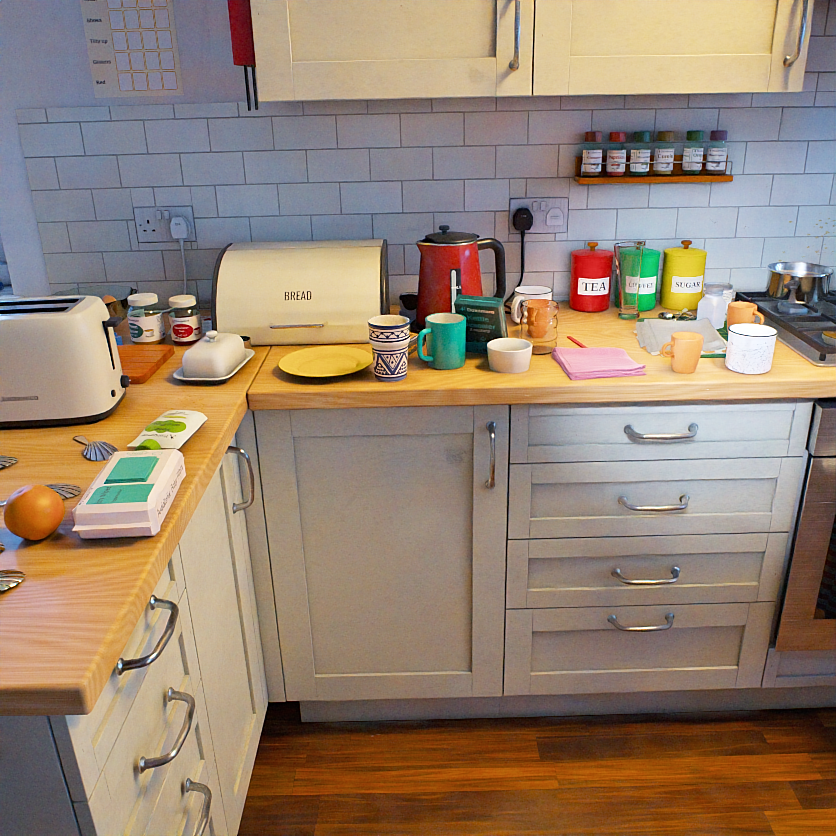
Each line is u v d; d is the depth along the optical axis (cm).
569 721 188.9
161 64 180.9
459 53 151.7
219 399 143.2
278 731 187.8
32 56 179.9
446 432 154.6
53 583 89.9
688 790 169.3
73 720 80.5
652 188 192.7
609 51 151.8
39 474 116.1
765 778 171.7
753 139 188.5
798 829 159.5
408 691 179.5
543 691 180.0
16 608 85.6
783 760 176.1
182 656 119.5
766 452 157.2
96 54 179.8
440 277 168.0
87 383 130.9
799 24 149.5
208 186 191.2
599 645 176.1
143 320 171.5
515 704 189.0
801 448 156.9
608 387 147.0
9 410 130.4
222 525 146.1
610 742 182.5
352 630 173.6
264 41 149.7
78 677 75.2
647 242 197.8
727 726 186.1
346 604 170.9
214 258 198.0
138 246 196.6
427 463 158.0
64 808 83.6
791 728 184.9
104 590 88.5
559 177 191.6
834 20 178.5
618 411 153.3
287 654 174.9
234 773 149.9
